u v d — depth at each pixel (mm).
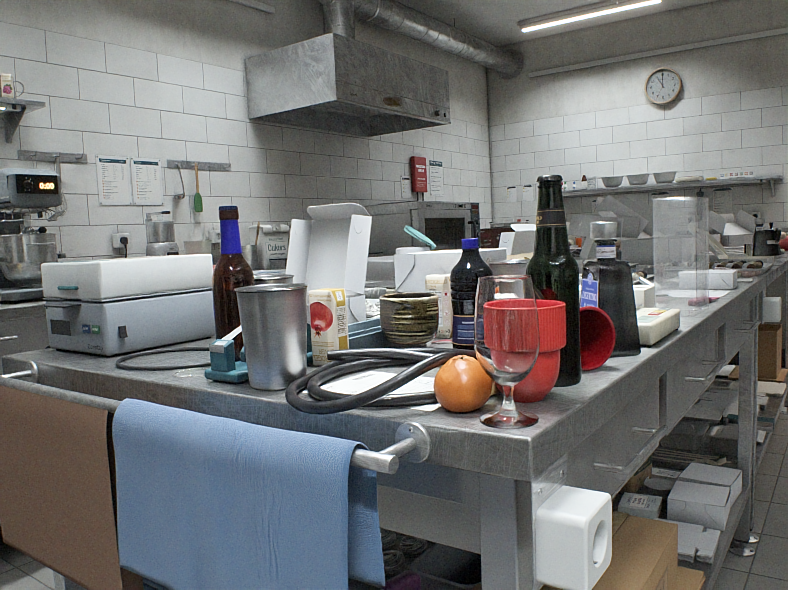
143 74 3329
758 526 2237
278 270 3601
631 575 1124
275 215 4116
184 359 1008
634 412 906
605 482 807
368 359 866
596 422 681
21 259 2358
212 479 671
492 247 5874
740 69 5084
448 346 1013
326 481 579
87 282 1057
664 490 1921
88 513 850
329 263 1246
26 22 2837
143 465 753
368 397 630
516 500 596
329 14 4105
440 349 922
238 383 816
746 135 5112
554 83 5988
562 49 5907
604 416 702
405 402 662
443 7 5088
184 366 929
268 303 752
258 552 645
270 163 4072
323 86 3552
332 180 4550
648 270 2090
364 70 3700
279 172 4137
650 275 2046
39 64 2890
